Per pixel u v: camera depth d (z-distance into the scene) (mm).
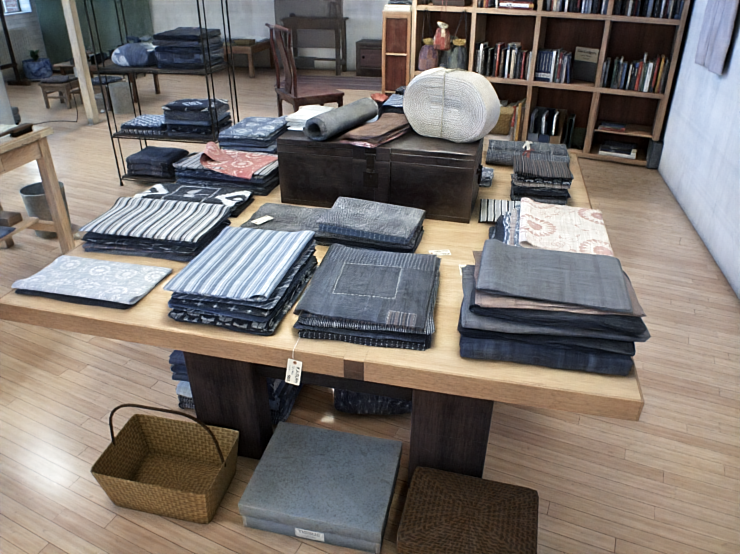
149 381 2302
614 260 1270
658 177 4536
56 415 2117
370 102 1946
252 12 8699
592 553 1627
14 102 7006
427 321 1197
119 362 2409
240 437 1905
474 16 4781
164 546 1642
